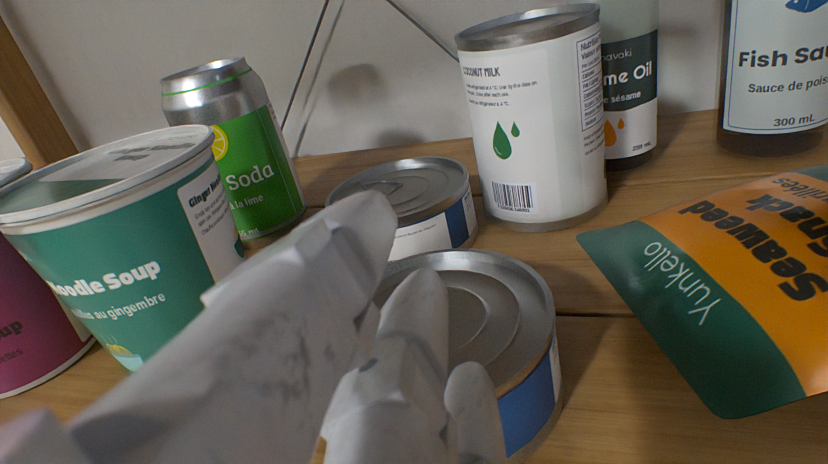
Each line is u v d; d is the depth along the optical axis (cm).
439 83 45.8
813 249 15.9
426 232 26.3
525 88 24.6
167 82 29.6
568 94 24.7
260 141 31.7
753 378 14.1
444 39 43.7
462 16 42.2
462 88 45.4
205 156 21.3
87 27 54.1
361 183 31.4
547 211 27.7
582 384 18.4
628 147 31.0
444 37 43.6
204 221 21.0
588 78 25.0
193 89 29.3
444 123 47.7
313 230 5.3
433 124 48.1
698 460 15.0
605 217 28.2
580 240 22.6
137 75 55.5
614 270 20.1
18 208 19.0
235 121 30.4
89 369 26.6
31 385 26.0
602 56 28.7
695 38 38.1
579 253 25.8
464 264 21.1
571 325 21.3
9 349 24.7
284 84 50.6
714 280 16.7
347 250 6.3
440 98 46.5
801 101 27.1
